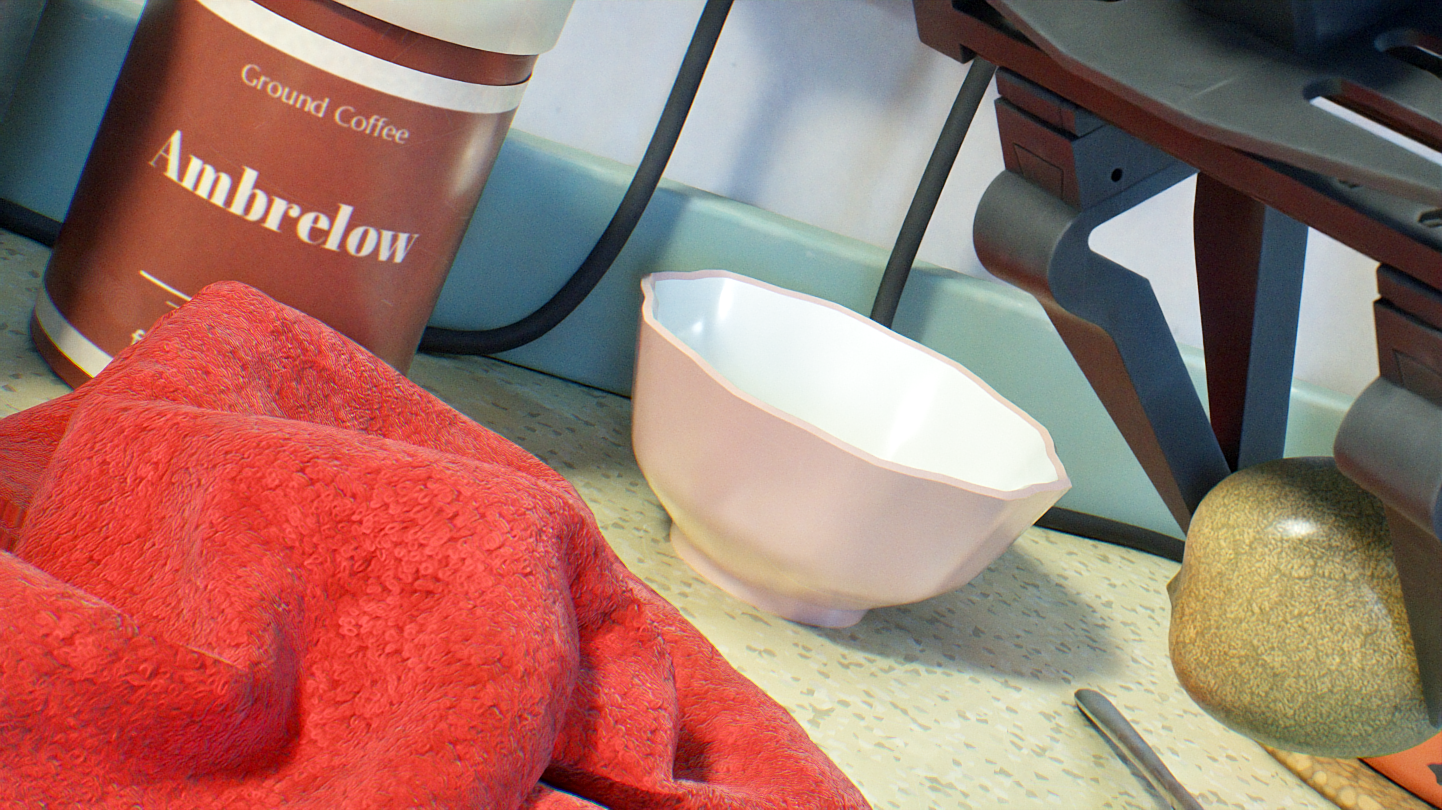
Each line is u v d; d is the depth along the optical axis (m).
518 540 0.486
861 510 0.651
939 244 0.820
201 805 0.439
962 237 0.823
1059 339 0.824
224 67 0.597
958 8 0.456
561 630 0.485
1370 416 0.398
